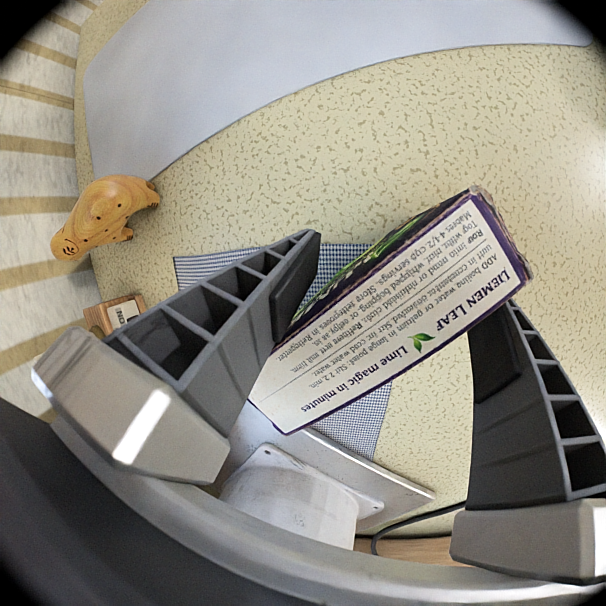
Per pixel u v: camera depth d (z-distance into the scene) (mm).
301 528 122
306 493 148
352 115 94
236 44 87
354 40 76
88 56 100
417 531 192
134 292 166
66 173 147
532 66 56
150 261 152
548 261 91
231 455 190
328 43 80
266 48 86
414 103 85
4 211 96
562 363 104
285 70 90
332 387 60
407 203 104
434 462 151
